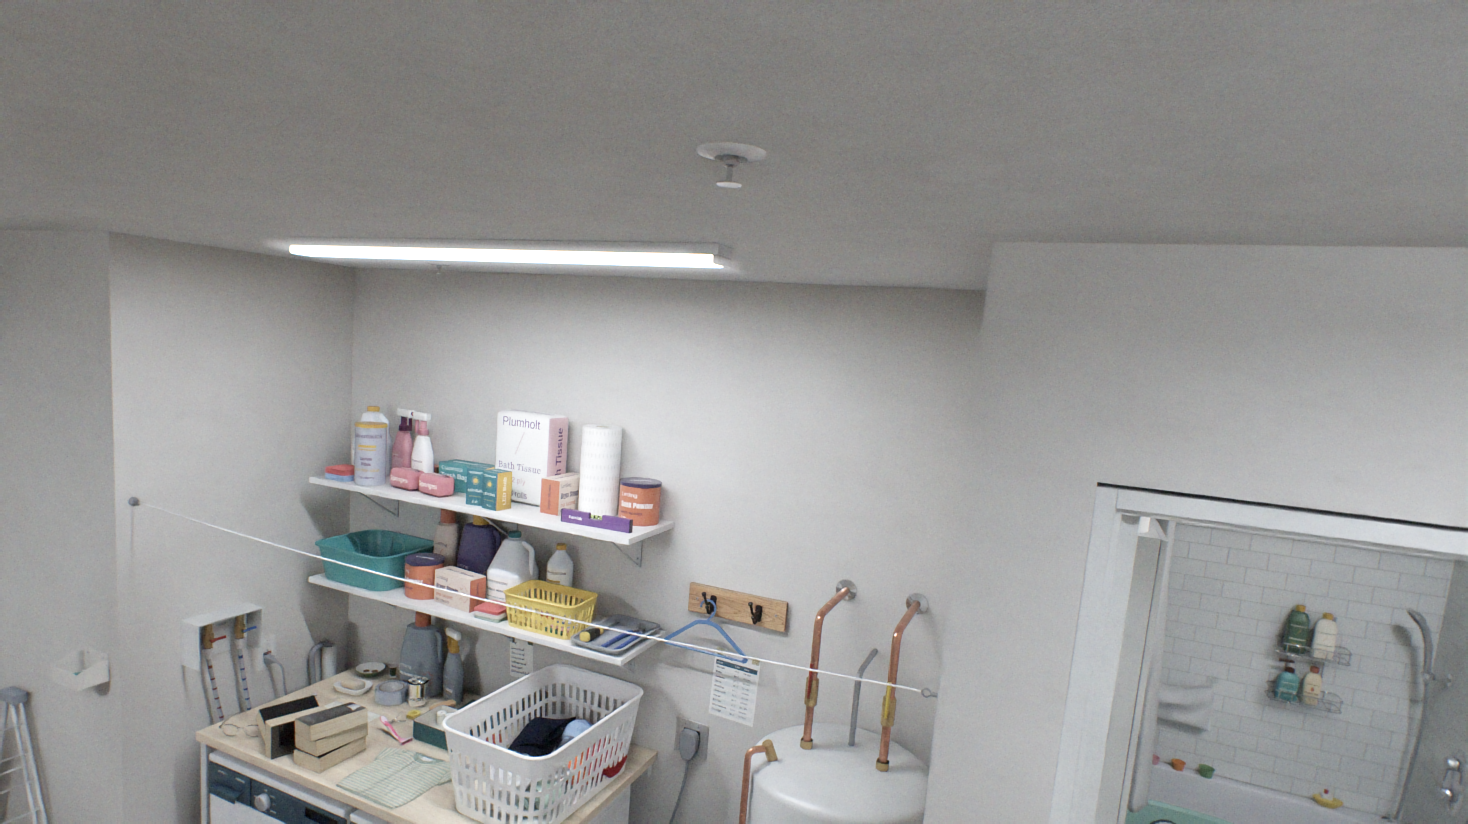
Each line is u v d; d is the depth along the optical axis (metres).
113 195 1.491
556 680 2.637
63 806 2.628
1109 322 1.210
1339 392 1.099
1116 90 0.558
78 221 2.033
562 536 2.713
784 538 2.371
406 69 0.628
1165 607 3.158
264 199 1.397
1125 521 1.320
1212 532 3.570
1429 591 3.265
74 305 2.345
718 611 2.465
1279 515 1.141
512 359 2.734
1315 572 3.422
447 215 1.428
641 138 0.787
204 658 2.661
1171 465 1.192
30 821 2.729
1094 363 1.224
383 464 2.750
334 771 2.367
